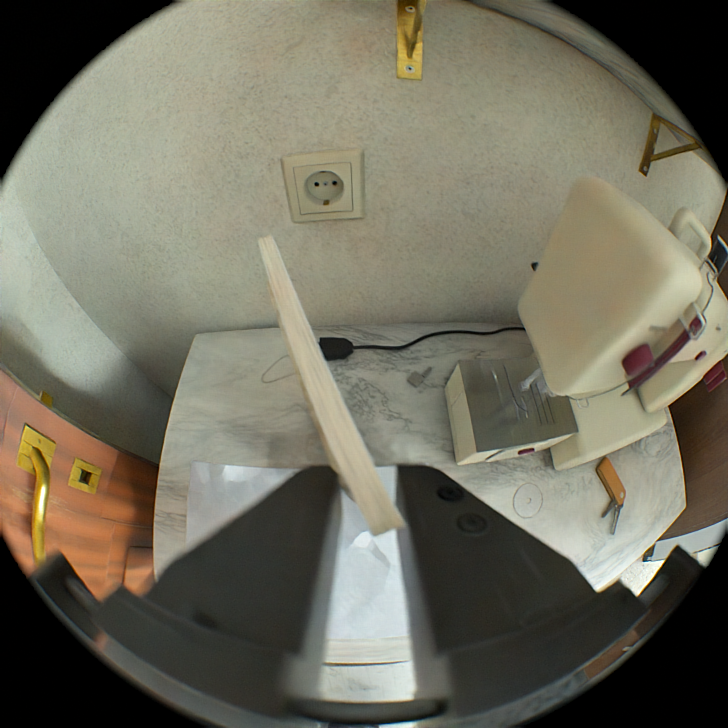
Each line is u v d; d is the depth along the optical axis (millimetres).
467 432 243
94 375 357
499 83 120
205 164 186
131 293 315
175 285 319
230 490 259
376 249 302
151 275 295
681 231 69
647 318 72
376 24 81
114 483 213
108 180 153
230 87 122
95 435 206
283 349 369
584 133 133
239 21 56
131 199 189
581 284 110
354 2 57
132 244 243
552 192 212
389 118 169
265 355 364
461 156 198
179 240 258
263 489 262
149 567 242
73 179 120
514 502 244
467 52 98
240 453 286
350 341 358
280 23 71
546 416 230
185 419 307
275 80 127
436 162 207
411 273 334
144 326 386
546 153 173
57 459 125
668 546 369
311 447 292
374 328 388
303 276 332
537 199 225
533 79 103
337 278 339
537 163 187
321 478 79
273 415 314
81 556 111
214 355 366
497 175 210
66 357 274
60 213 145
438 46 98
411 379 335
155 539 208
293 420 311
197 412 314
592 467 252
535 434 220
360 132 182
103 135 100
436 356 359
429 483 75
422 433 300
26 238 118
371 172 219
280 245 289
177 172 184
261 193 229
